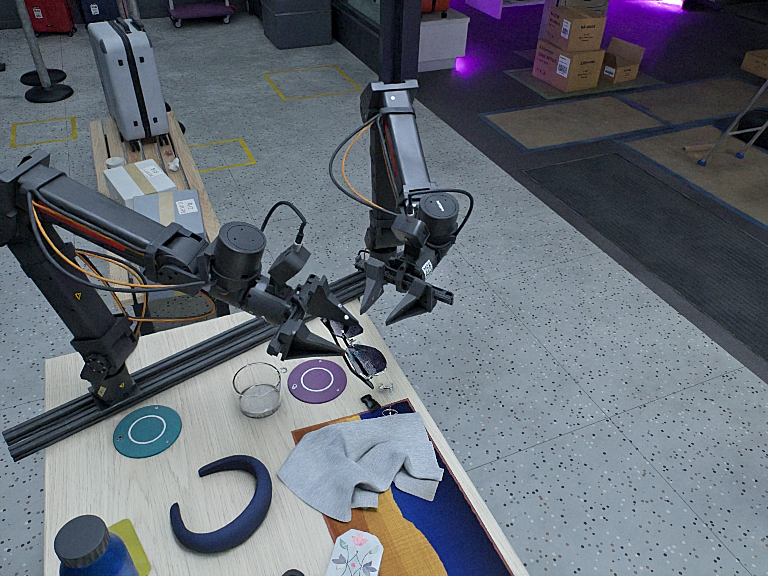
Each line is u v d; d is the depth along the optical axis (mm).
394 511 917
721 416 2315
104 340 941
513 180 3757
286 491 941
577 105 4754
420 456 993
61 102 4518
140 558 851
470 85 5042
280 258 795
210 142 4060
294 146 4048
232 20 6353
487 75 5245
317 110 4539
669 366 2518
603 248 3192
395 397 1097
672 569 1838
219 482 950
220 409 1065
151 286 760
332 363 1154
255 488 944
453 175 3788
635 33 6378
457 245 3177
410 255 935
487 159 3975
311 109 4551
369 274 927
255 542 875
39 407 2259
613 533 1925
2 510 1930
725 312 2803
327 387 1105
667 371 2495
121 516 901
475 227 3320
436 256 957
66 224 807
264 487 900
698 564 1853
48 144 3967
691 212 3508
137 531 883
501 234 3272
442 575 842
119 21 2731
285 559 856
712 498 2034
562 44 4870
